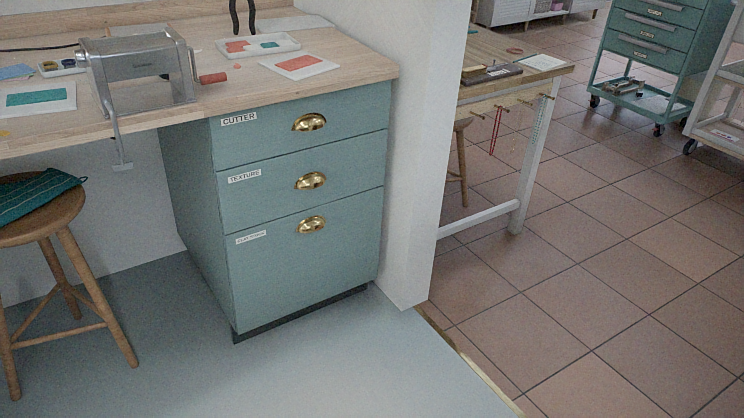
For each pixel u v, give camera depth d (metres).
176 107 1.180
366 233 1.782
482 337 1.870
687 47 2.866
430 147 1.591
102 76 1.082
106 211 1.905
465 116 1.774
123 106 1.157
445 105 1.536
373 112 1.533
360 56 1.497
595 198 2.633
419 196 1.678
